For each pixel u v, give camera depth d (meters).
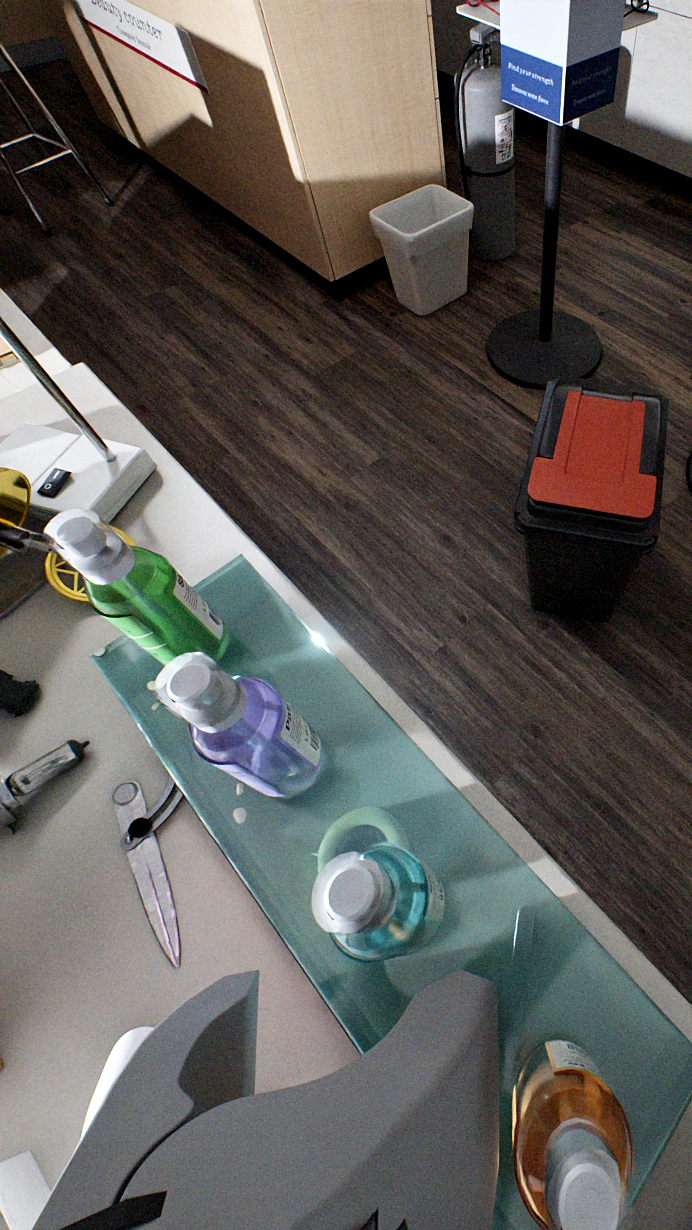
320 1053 0.338
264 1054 0.336
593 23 1.275
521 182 2.773
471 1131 0.171
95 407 0.622
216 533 0.537
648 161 2.815
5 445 0.549
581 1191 0.168
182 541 0.531
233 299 2.185
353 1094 0.153
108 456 0.537
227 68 1.731
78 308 2.124
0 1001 0.346
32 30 3.286
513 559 1.579
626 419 1.204
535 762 1.284
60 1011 0.344
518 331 2.089
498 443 1.818
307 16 1.572
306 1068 0.334
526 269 2.363
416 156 2.061
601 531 1.105
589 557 1.199
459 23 2.997
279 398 1.897
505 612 1.489
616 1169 0.184
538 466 1.112
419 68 1.885
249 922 0.372
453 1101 0.162
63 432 0.561
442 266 2.064
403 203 2.022
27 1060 0.332
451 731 1.316
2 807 0.377
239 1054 0.195
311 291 2.230
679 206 2.695
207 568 0.516
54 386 0.472
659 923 1.124
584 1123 0.192
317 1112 0.148
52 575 0.478
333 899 0.206
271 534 1.598
